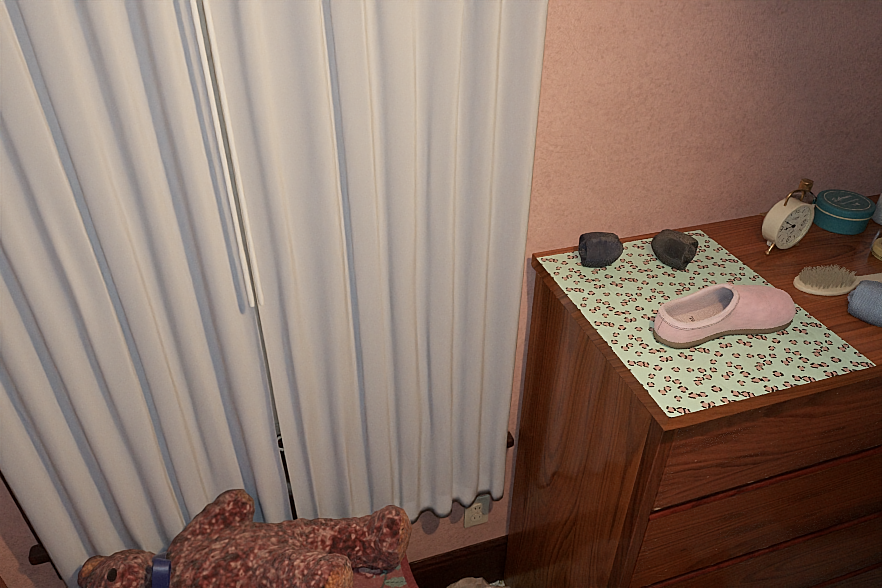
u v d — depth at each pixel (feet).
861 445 3.972
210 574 3.995
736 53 4.043
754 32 4.000
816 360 3.429
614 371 3.608
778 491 3.971
